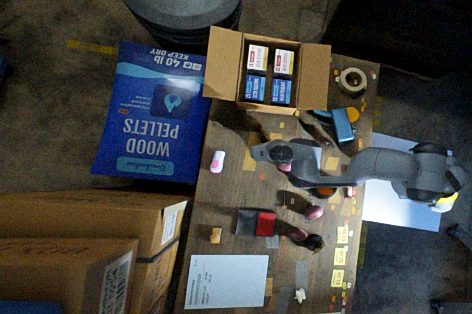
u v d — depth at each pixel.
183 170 1.454
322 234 1.388
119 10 2.020
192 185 1.977
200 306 1.231
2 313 0.492
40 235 0.815
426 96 2.603
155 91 1.414
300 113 1.404
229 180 1.299
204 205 1.265
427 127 2.583
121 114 1.371
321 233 1.388
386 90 2.505
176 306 1.209
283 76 1.348
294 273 1.342
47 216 0.822
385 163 0.942
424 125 2.576
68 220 0.834
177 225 1.173
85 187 1.894
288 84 1.308
